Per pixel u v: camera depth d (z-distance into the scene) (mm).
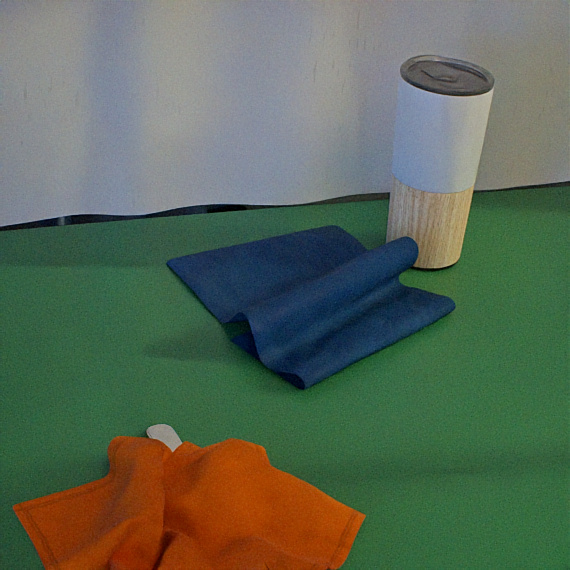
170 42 1151
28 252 1154
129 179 1210
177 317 1076
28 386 972
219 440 933
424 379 1022
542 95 1304
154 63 1154
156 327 1060
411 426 965
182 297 1105
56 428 929
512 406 996
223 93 1202
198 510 834
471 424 972
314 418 965
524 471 924
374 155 1289
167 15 1134
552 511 885
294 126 1230
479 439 956
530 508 887
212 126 1218
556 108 1319
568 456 943
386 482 903
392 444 943
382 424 964
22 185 1181
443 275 1173
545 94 1304
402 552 839
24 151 1163
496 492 901
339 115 1245
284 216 1252
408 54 1237
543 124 1324
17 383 974
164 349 1032
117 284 1116
